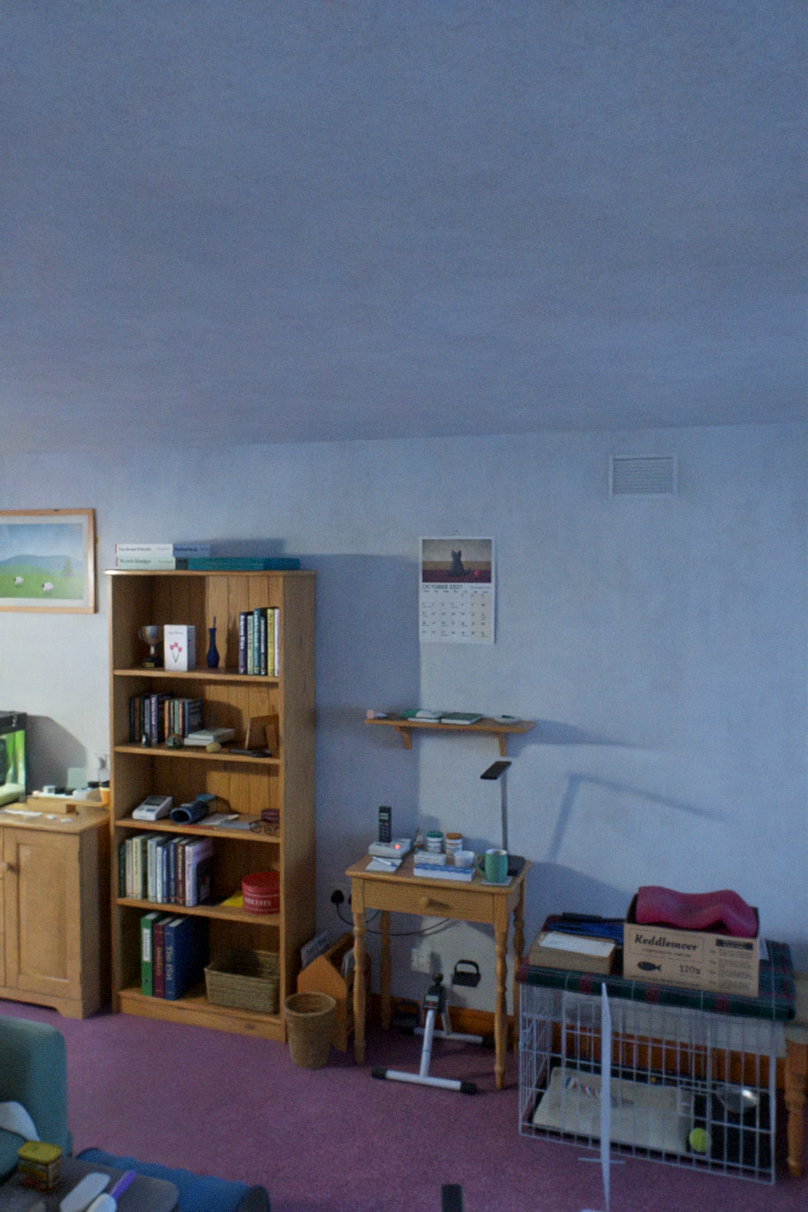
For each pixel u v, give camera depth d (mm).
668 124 1055
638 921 3034
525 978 3100
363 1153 3078
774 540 3408
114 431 3644
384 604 3894
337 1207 2822
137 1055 3681
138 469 4246
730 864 3497
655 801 3576
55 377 2549
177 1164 3021
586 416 3237
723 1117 3268
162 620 4198
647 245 1464
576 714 3659
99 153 1133
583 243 1455
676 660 3532
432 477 3809
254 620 3773
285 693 3728
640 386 2669
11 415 3236
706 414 3188
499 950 3421
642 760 3585
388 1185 2922
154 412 3163
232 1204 2466
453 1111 3312
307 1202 2844
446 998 3658
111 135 1085
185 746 3982
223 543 4123
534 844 3731
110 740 3980
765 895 3462
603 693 3623
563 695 3672
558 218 1348
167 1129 3206
